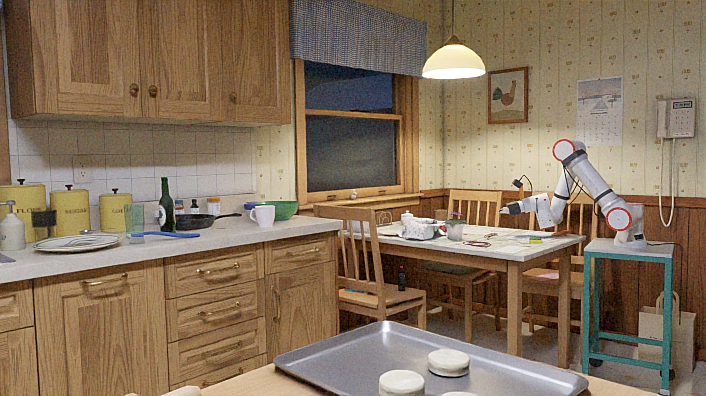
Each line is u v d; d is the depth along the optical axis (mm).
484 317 3863
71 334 1608
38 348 1539
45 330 1550
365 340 929
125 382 1731
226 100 2322
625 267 3258
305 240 2279
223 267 1986
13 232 1723
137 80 2032
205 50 2244
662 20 3034
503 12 3706
